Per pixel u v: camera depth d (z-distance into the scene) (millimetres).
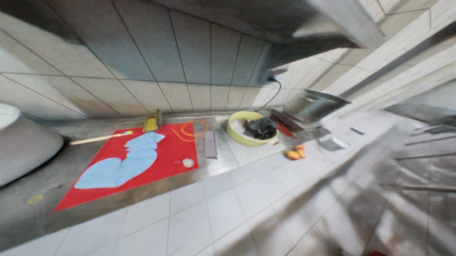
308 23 221
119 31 235
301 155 1278
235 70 430
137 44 264
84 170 252
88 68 275
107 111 406
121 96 371
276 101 805
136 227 622
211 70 395
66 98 320
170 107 496
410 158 1573
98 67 279
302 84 705
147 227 629
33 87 273
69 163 260
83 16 204
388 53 529
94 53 254
